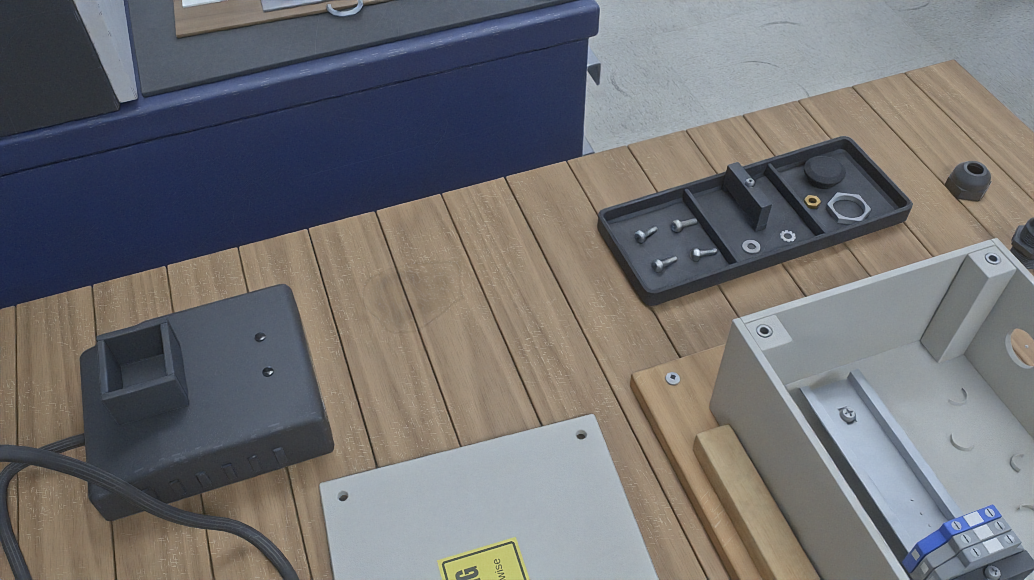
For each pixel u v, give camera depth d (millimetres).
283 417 458
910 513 433
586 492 464
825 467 383
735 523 445
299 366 478
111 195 618
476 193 615
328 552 457
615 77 2120
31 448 354
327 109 627
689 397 496
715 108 2043
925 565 397
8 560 452
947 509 428
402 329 544
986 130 646
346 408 510
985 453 467
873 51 2163
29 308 560
